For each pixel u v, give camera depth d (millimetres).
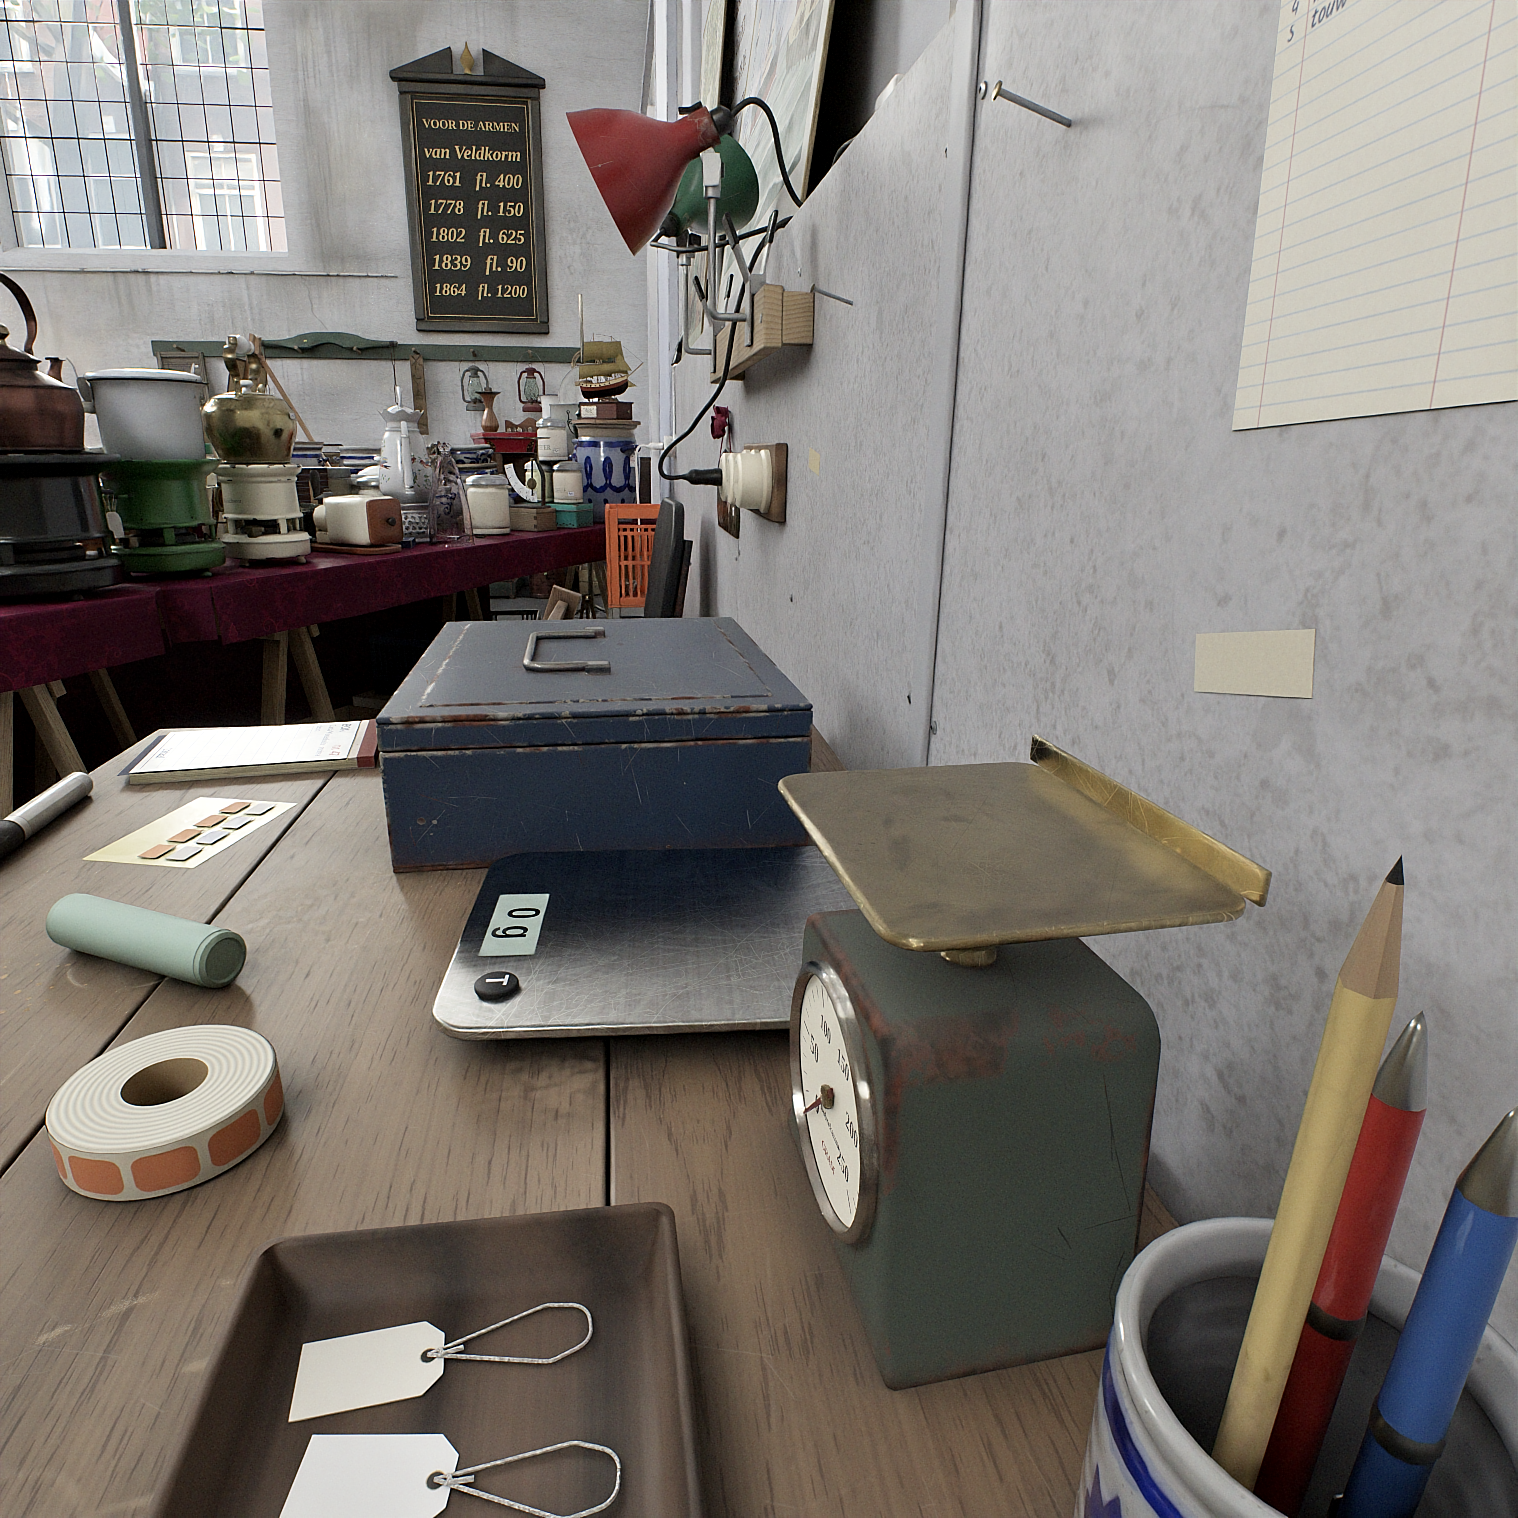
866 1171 234
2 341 1368
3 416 1331
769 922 444
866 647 728
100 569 1443
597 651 665
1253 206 274
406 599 2093
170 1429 225
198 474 1653
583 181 6291
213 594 1627
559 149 6211
